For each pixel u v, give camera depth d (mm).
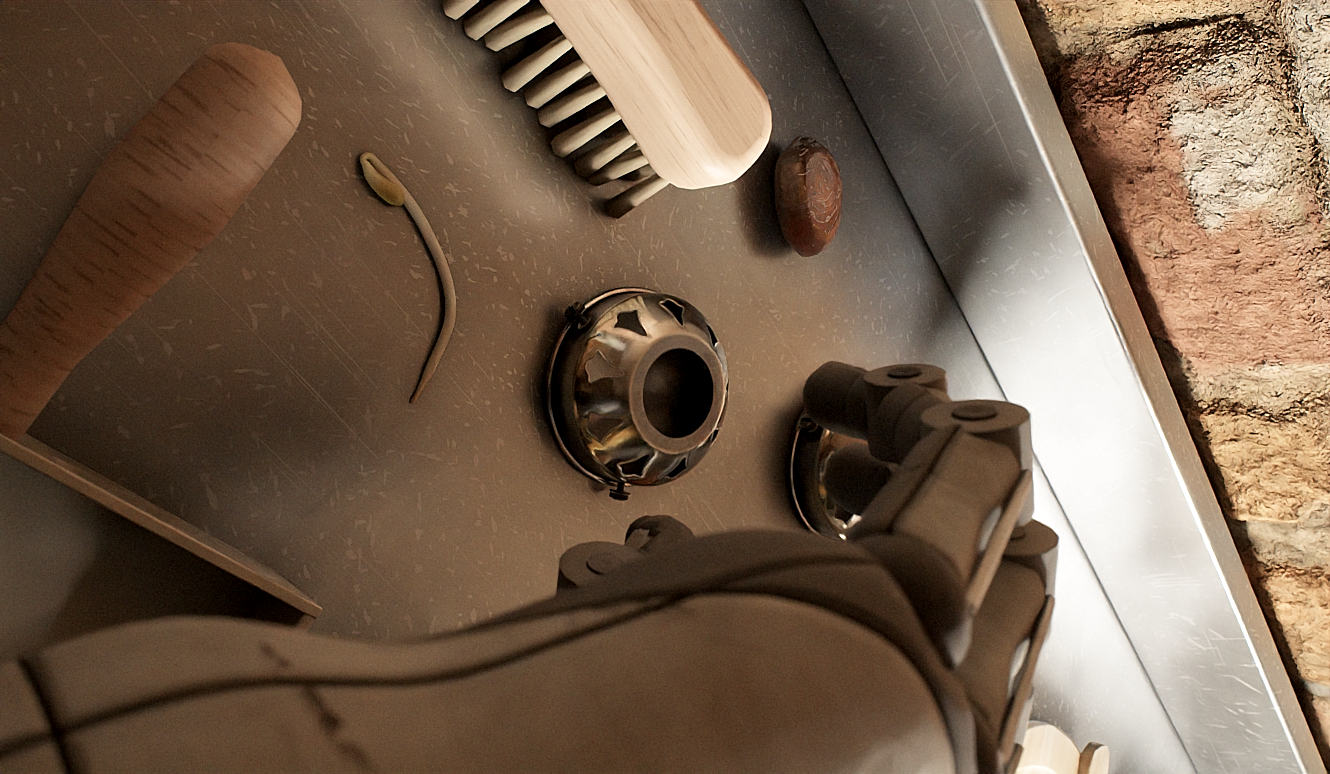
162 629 79
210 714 70
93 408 234
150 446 241
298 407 262
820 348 377
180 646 76
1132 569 481
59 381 203
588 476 315
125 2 232
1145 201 390
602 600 91
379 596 279
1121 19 355
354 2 263
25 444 201
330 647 81
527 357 302
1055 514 482
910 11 330
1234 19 331
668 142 265
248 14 248
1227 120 341
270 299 256
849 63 364
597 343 295
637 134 272
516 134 295
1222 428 449
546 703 81
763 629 90
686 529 203
